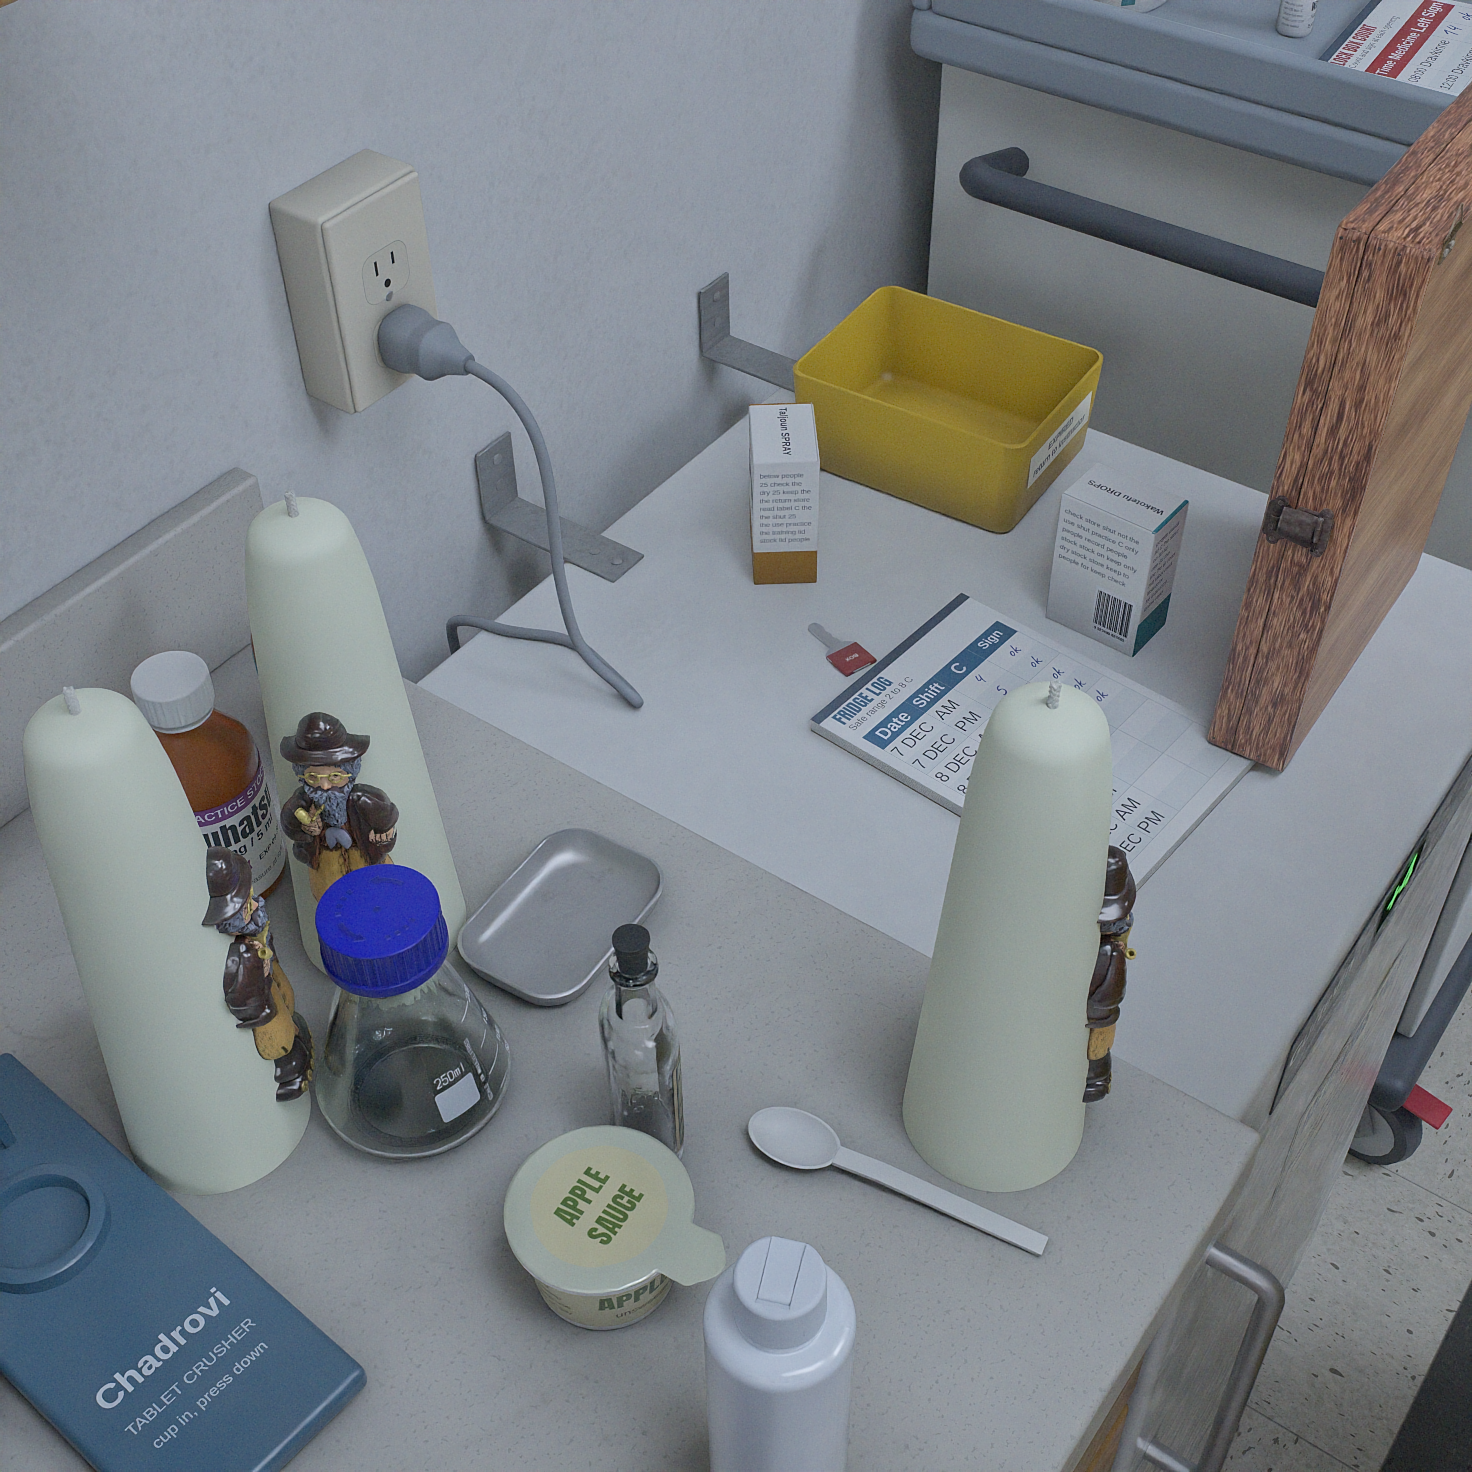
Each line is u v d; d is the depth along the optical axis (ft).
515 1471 2.347
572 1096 2.750
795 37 4.274
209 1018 2.435
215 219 3.081
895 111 4.792
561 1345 2.468
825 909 3.002
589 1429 2.385
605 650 3.727
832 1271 2.016
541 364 3.984
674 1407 2.405
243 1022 2.479
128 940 2.300
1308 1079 3.523
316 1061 2.801
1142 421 4.807
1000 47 4.308
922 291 5.342
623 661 3.703
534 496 4.163
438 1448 2.370
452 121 3.452
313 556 2.400
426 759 3.258
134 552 3.158
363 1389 2.428
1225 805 3.402
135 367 3.069
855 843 3.346
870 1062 2.787
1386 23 4.221
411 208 3.259
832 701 3.568
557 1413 2.401
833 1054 2.798
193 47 2.904
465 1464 2.355
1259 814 3.385
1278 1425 5.425
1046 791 2.141
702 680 3.660
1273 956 3.150
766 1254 1.941
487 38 3.438
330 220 3.119
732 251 4.424
